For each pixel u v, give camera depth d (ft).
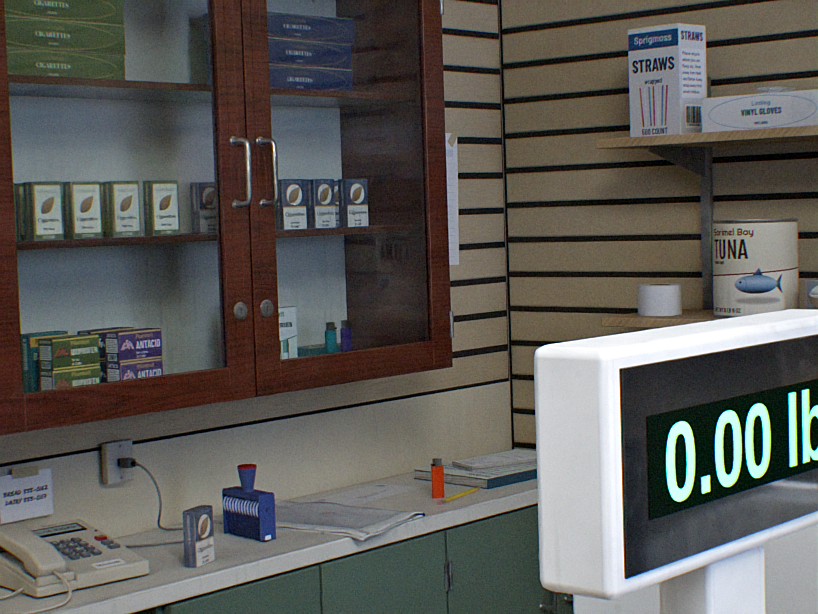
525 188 11.206
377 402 10.362
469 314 11.070
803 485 2.840
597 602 3.819
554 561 2.459
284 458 9.719
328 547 8.379
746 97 9.263
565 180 10.971
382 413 10.392
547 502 2.460
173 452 9.047
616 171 10.686
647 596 3.721
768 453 2.737
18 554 7.478
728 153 10.108
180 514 9.095
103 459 8.597
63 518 8.476
